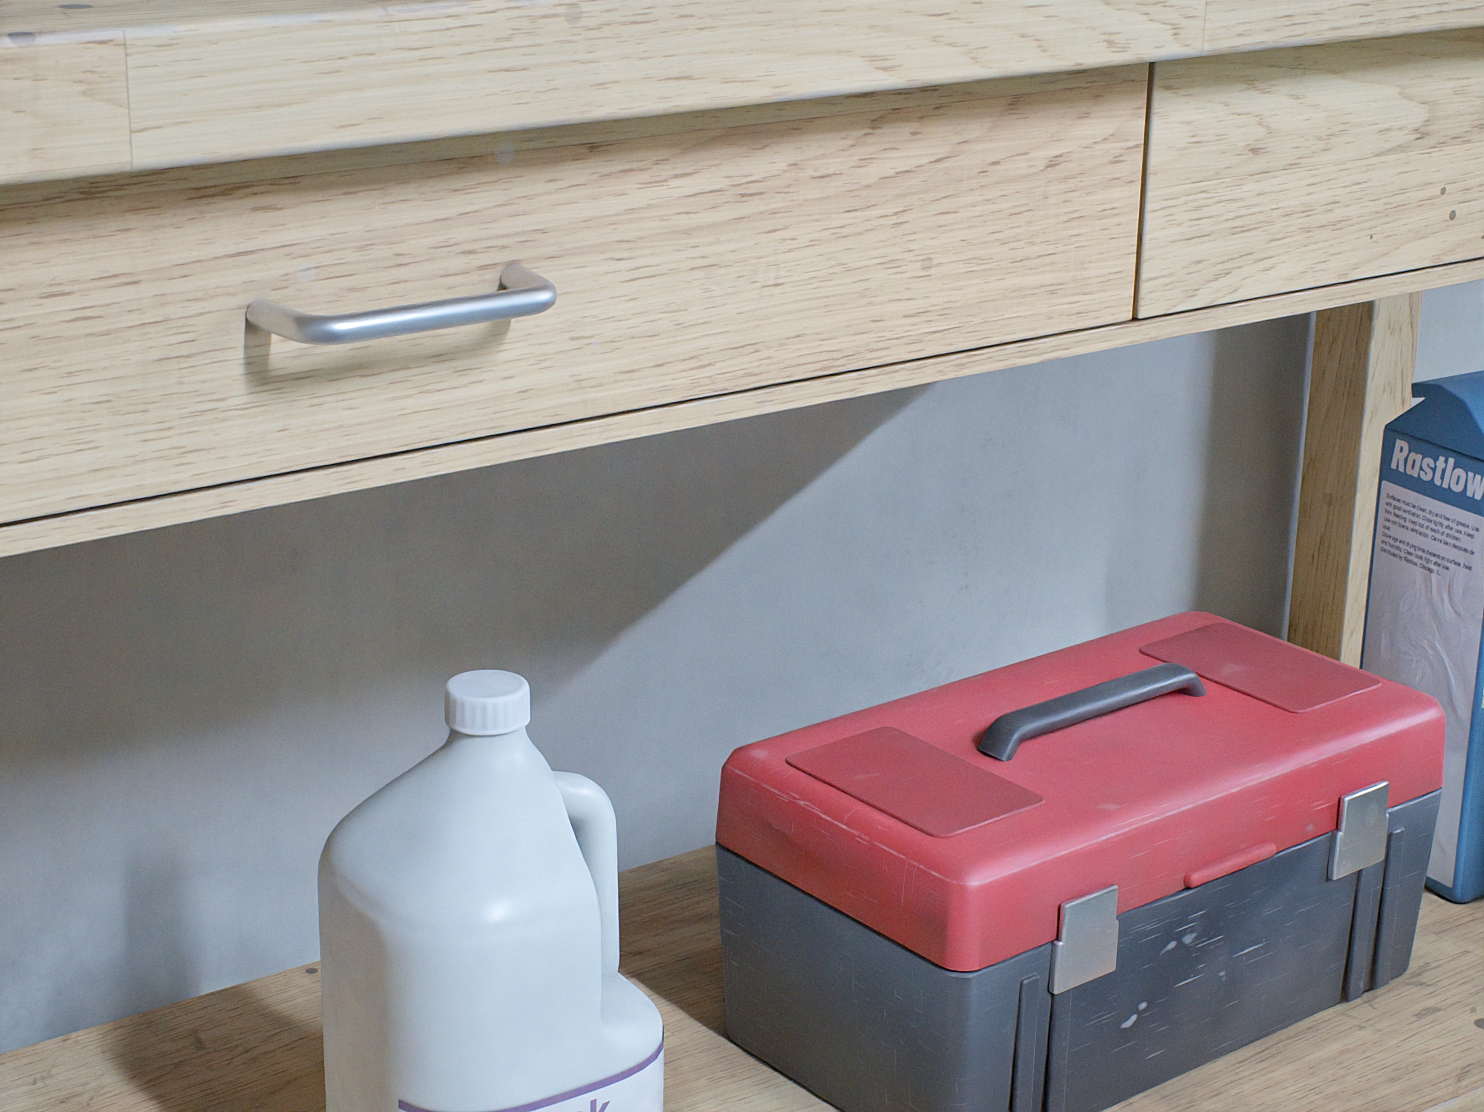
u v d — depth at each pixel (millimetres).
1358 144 1211
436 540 1658
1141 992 1461
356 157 916
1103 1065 1460
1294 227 1201
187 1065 1507
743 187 1015
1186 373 2010
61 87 807
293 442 932
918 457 1875
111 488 896
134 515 906
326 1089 1340
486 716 1259
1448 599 1675
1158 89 1128
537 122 909
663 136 987
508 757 1269
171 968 1631
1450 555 1669
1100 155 1119
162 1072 1500
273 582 1598
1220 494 2070
